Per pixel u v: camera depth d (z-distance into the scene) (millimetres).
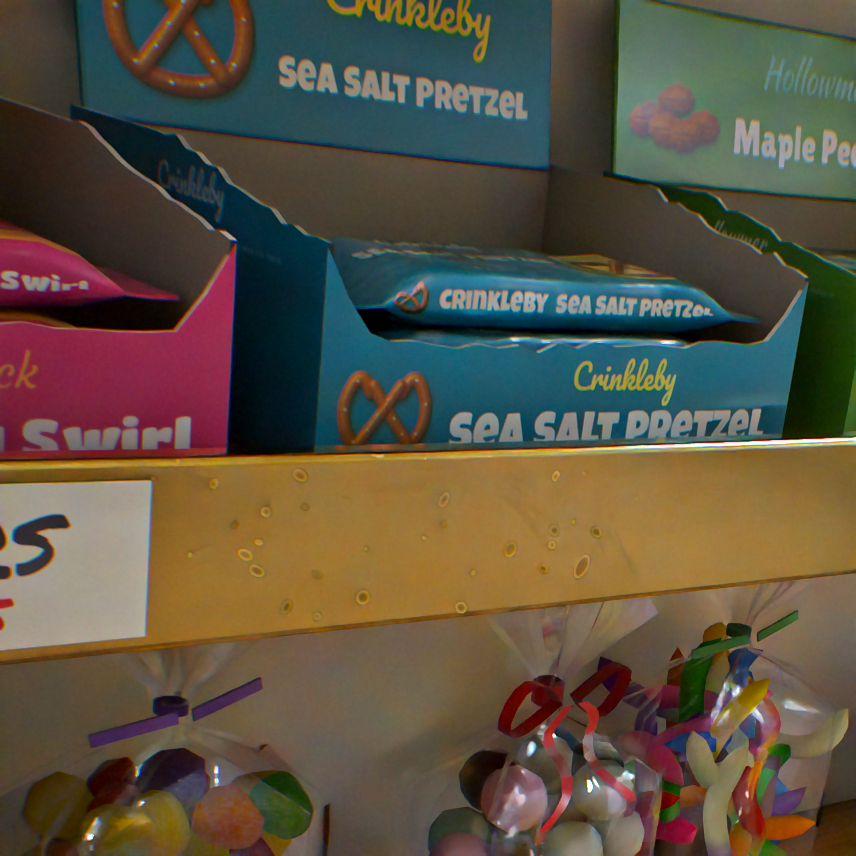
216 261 357
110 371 346
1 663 328
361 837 603
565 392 426
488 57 509
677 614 671
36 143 407
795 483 457
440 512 383
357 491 366
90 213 393
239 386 401
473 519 389
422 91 496
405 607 385
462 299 408
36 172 409
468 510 388
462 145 508
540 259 448
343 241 419
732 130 576
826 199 615
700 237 492
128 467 331
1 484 315
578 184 524
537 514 401
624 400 439
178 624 349
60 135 398
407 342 391
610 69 563
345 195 489
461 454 382
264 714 559
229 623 357
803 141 601
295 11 467
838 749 770
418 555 383
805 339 500
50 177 404
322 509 362
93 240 394
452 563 390
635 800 539
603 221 519
